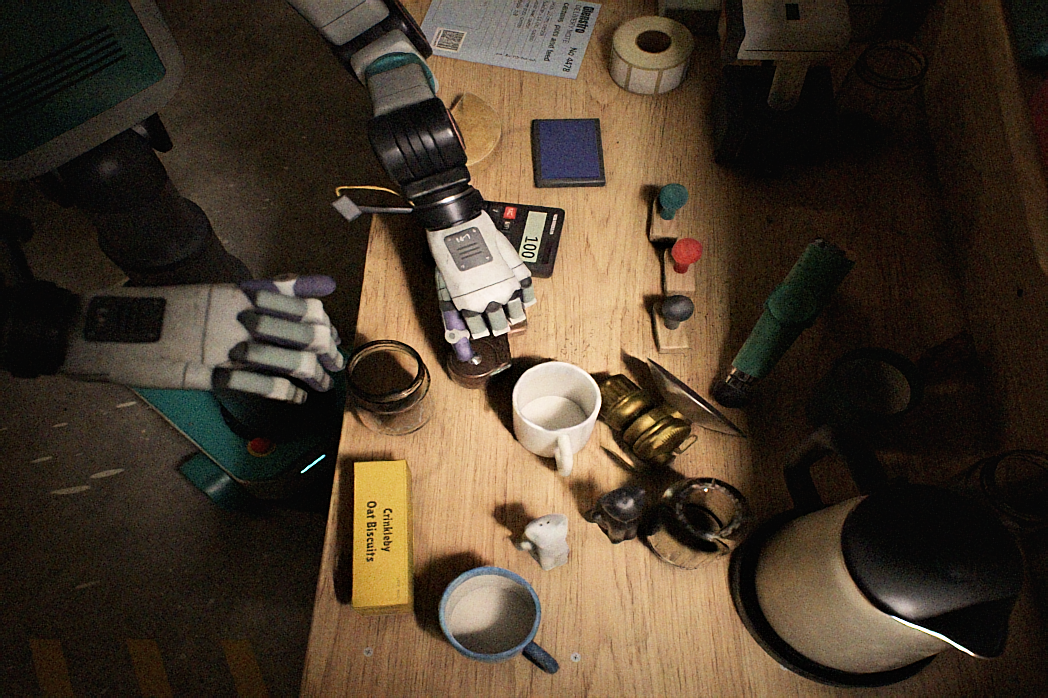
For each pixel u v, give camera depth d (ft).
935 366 2.975
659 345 3.141
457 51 3.851
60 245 6.818
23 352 1.701
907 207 3.506
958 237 3.379
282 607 5.608
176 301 1.797
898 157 3.619
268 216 6.975
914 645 2.230
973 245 3.266
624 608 2.783
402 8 3.377
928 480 2.992
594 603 2.788
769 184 3.553
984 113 3.252
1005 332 3.028
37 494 5.928
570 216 3.471
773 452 3.028
